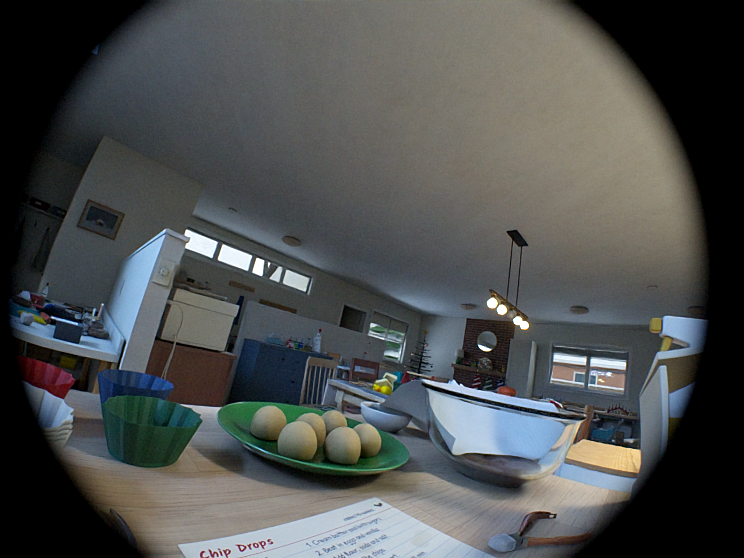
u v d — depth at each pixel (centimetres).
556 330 692.1
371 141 234.5
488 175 241.4
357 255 523.2
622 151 176.5
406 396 43.1
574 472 99.1
